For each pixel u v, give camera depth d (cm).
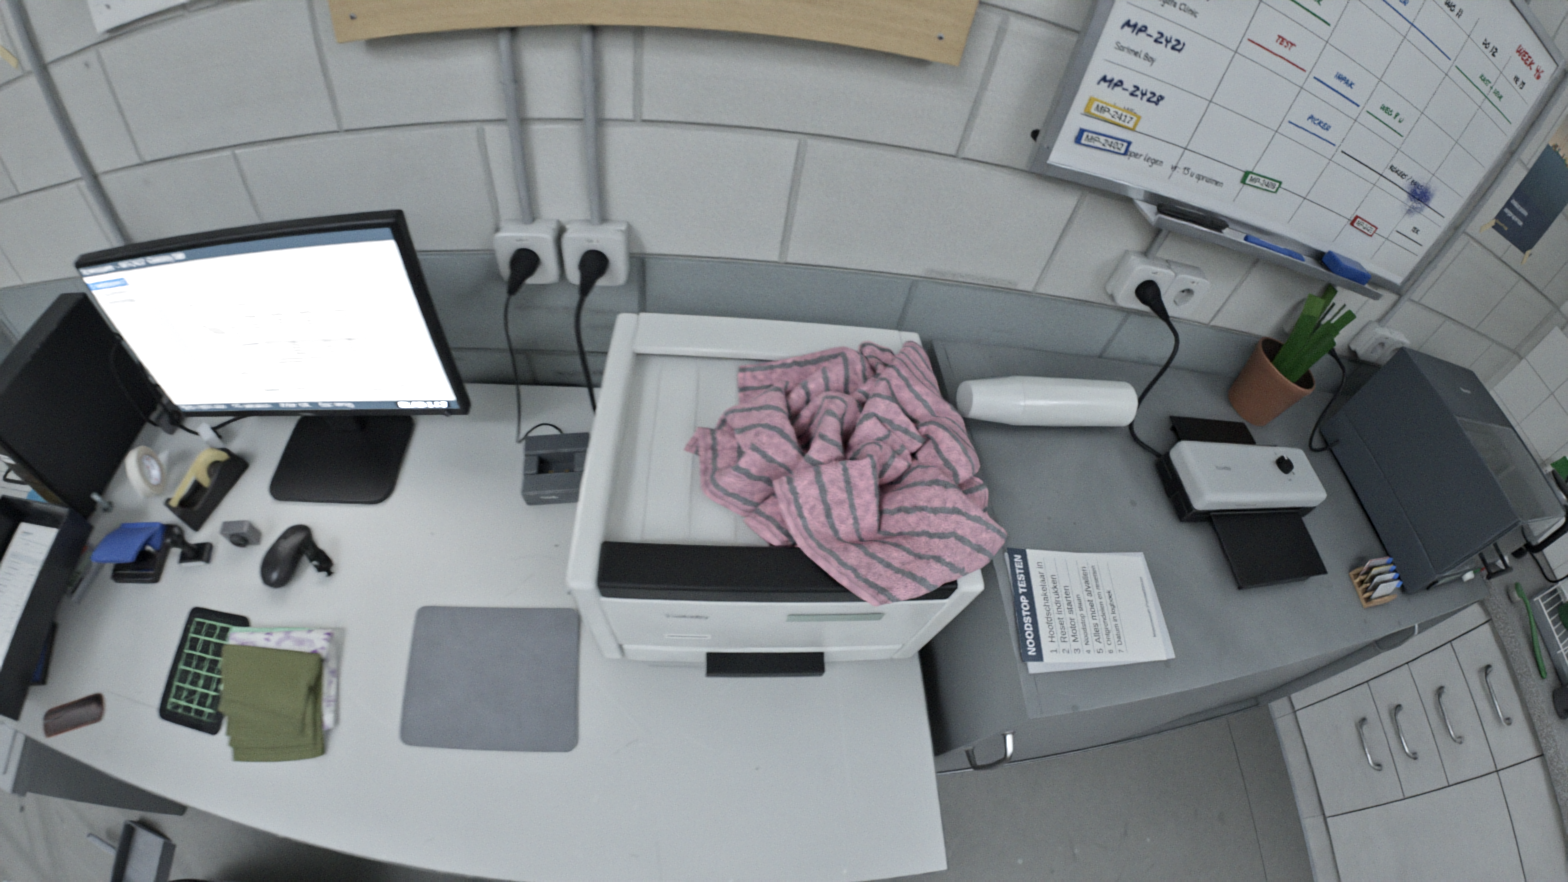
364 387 66.3
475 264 75.4
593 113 58.9
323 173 59.4
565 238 69.2
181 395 60.0
